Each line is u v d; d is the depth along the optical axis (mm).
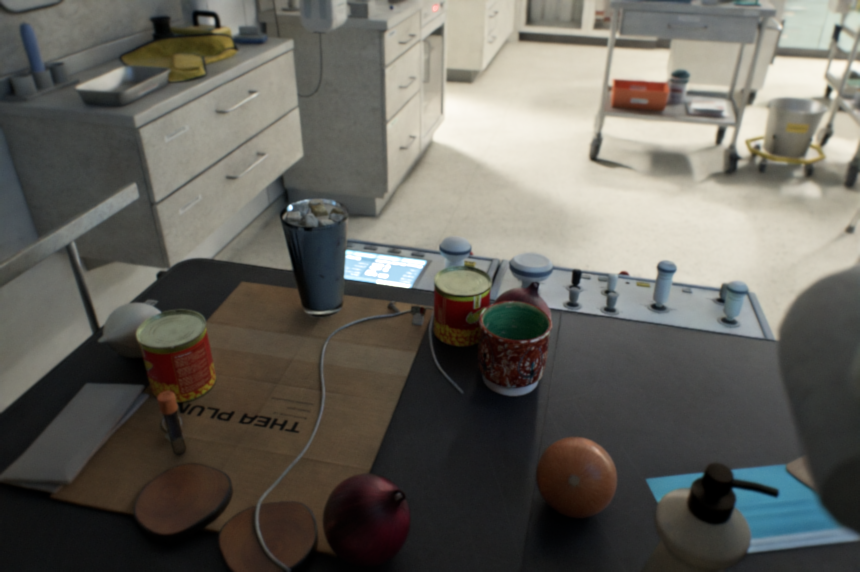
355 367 840
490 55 5436
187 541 624
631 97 3788
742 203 3415
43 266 1885
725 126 3660
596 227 3161
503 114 4618
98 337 896
